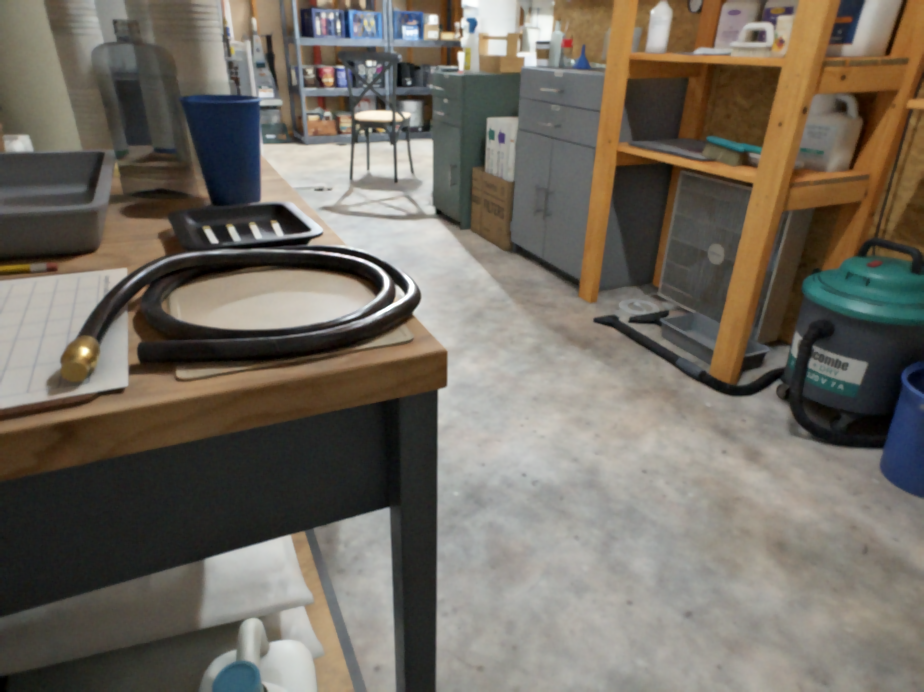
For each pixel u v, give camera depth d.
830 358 1.727
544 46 2.775
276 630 0.907
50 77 1.054
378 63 6.232
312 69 5.990
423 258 3.151
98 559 0.410
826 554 1.379
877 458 1.697
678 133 2.595
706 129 2.488
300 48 6.492
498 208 3.256
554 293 2.745
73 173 0.784
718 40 2.182
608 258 2.723
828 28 1.576
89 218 0.555
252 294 0.486
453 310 2.557
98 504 0.394
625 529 1.431
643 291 2.782
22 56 1.022
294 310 0.459
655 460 1.667
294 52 6.566
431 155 5.859
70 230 0.552
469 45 3.244
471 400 1.925
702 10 2.370
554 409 1.886
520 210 3.086
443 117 3.540
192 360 0.381
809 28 1.596
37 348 0.395
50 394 0.346
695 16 2.453
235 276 0.521
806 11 1.597
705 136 2.498
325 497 0.463
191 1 0.805
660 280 2.646
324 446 0.444
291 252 0.538
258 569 0.860
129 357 0.393
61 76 1.065
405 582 0.493
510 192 3.142
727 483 1.587
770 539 1.414
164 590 0.814
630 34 2.202
